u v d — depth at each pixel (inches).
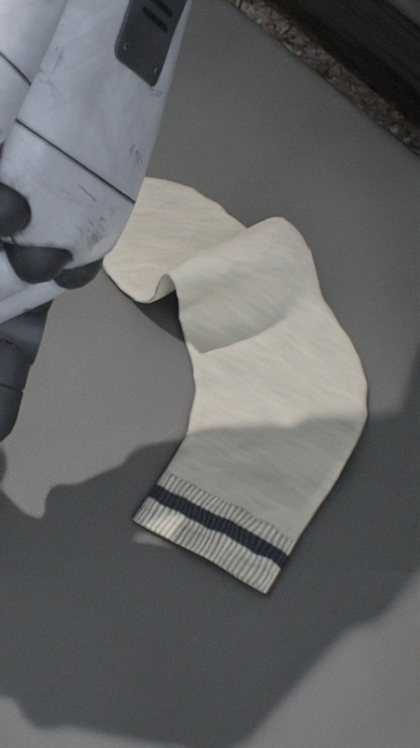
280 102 34.61
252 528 29.13
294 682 27.84
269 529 29.15
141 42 25.18
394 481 29.89
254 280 31.23
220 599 28.65
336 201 33.24
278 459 29.93
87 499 29.67
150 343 31.43
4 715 27.50
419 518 29.49
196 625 28.39
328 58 77.28
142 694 27.72
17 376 27.90
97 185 25.20
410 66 73.91
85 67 24.42
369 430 30.45
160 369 31.13
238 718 27.49
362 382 30.85
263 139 34.07
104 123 24.99
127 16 24.78
